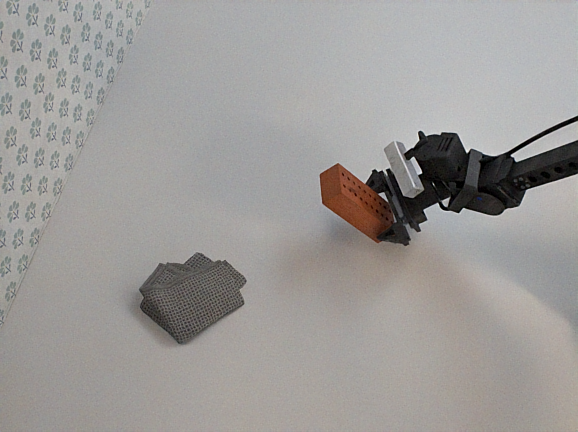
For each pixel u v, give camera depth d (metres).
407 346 1.087
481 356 1.081
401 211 1.057
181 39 1.359
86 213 1.182
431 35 1.376
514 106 1.301
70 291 1.117
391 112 1.288
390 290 1.129
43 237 1.160
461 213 1.195
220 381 1.057
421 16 1.399
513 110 1.297
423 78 1.326
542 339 1.094
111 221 1.176
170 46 1.351
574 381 1.063
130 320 1.098
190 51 1.345
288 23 1.382
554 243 1.172
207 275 1.105
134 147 1.244
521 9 1.417
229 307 1.092
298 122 1.274
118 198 1.196
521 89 1.320
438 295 1.126
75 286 1.121
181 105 1.287
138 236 1.164
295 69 1.329
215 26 1.376
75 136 1.201
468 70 1.338
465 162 1.019
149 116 1.274
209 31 1.369
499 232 1.180
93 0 1.127
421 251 1.161
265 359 1.074
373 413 1.038
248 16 1.389
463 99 1.306
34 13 0.948
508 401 1.048
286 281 1.133
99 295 1.115
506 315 1.112
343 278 1.137
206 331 1.092
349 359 1.076
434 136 1.029
